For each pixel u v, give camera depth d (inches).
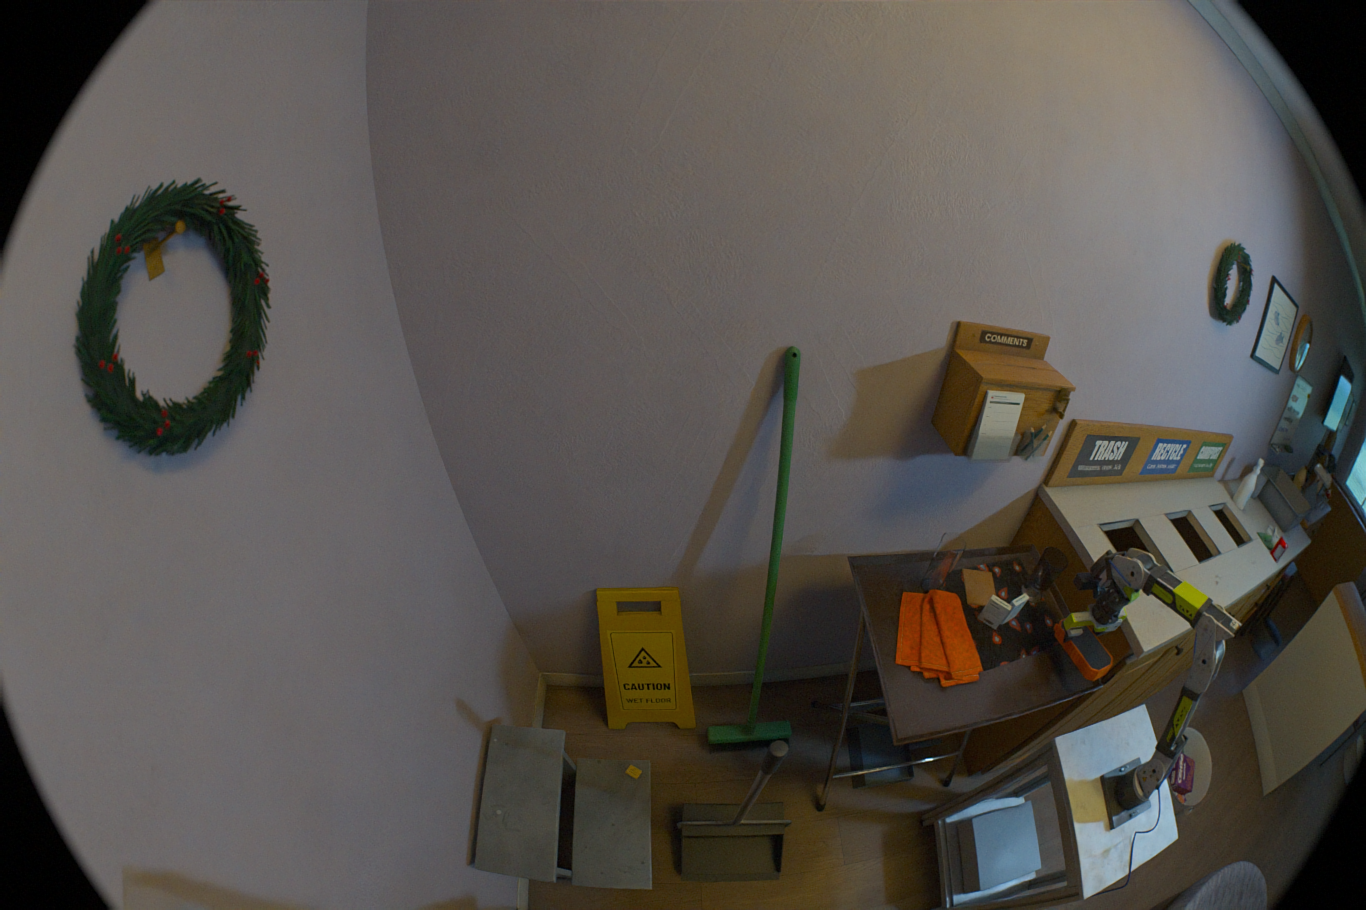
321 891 11.67
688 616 52.66
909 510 43.48
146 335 7.86
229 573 13.30
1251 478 36.08
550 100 20.73
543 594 49.39
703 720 59.92
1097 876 15.51
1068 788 22.71
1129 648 27.02
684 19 17.73
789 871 42.38
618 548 44.91
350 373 23.64
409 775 25.15
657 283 29.19
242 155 10.16
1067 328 30.63
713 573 47.83
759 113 22.01
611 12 17.10
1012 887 30.80
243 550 14.44
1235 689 42.32
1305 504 31.28
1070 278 27.66
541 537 43.66
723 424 36.48
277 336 16.50
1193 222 21.01
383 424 27.92
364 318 24.50
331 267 20.07
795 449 38.27
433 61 17.41
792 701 61.86
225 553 13.19
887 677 32.96
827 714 59.88
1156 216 22.07
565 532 43.31
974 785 48.00
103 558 5.95
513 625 53.15
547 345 31.55
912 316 30.83
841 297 30.04
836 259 28.27
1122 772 21.50
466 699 37.50
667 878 42.12
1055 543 39.75
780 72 20.14
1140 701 46.83
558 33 17.71
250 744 11.90
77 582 4.39
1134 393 34.60
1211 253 22.38
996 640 34.41
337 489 22.65
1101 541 35.00
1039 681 30.55
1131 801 18.21
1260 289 22.50
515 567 46.41
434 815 26.64
